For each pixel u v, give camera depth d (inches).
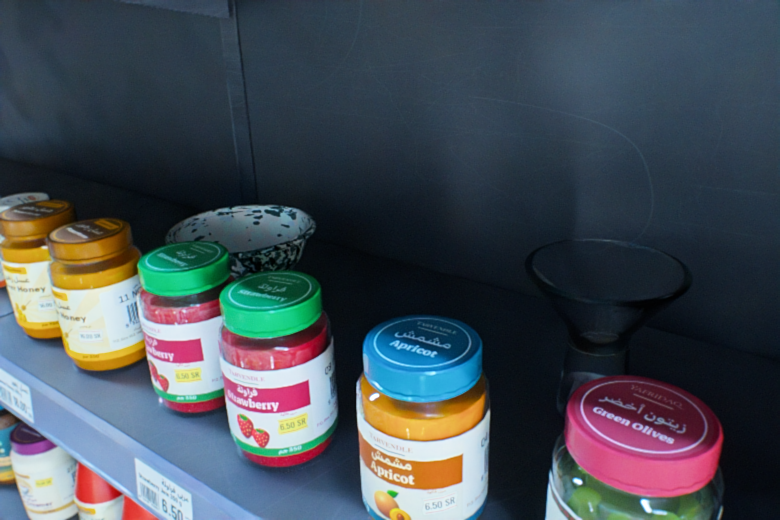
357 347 22.81
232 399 16.52
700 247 21.63
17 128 48.93
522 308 25.14
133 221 36.25
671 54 20.27
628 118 21.69
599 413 11.34
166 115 37.13
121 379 21.38
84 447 19.78
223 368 16.44
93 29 38.74
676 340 22.57
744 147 19.88
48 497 31.38
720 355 21.59
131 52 37.20
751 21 18.73
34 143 48.05
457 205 26.99
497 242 26.40
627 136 21.90
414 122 26.95
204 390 18.87
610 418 11.20
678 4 19.71
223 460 17.53
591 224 23.70
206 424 19.02
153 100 37.42
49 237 20.57
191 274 17.78
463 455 13.46
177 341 18.18
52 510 31.69
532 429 18.33
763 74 18.97
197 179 37.32
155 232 34.46
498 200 25.73
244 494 16.32
